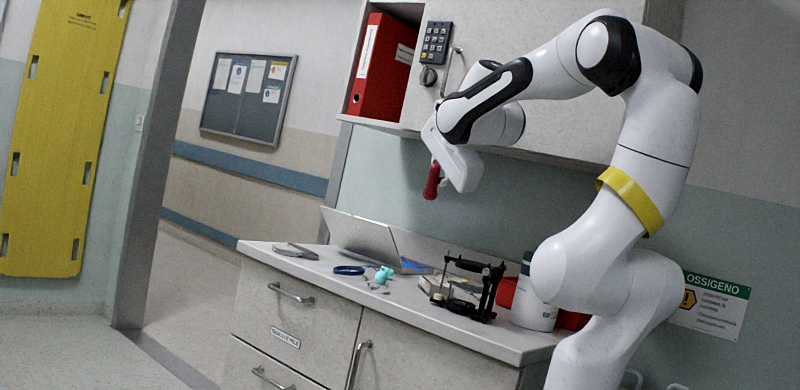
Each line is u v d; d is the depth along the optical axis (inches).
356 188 87.08
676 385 55.42
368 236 67.72
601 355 33.85
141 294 129.53
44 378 93.06
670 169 31.69
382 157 84.71
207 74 238.22
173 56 124.04
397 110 77.01
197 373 115.06
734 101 57.45
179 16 122.87
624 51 32.25
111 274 128.91
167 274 183.81
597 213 33.65
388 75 74.42
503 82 42.41
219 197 225.69
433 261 77.18
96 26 115.34
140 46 125.40
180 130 246.31
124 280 125.63
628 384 61.74
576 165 59.25
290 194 202.20
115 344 117.89
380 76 73.40
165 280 176.43
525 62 41.19
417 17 75.25
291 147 203.91
